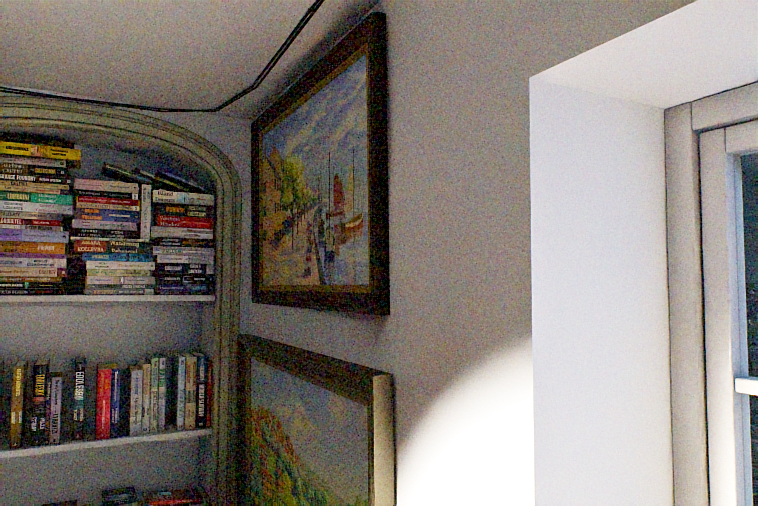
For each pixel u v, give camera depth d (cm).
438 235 103.4
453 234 99.3
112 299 194.7
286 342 175.6
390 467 112.7
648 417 92.1
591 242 88.0
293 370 158.3
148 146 211.7
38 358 207.8
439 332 102.1
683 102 94.5
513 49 87.0
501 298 87.5
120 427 208.9
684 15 64.4
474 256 93.8
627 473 89.1
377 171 118.8
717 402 89.2
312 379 145.6
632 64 78.6
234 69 168.1
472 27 96.4
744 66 79.1
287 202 173.5
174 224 208.1
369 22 120.5
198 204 211.1
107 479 216.4
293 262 168.0
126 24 139.5
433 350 103.6
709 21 65.8
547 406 82.1
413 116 112.6
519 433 83.1
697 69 80.3
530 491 80.7
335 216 141.1
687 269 92.9
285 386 167.9
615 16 70.4
